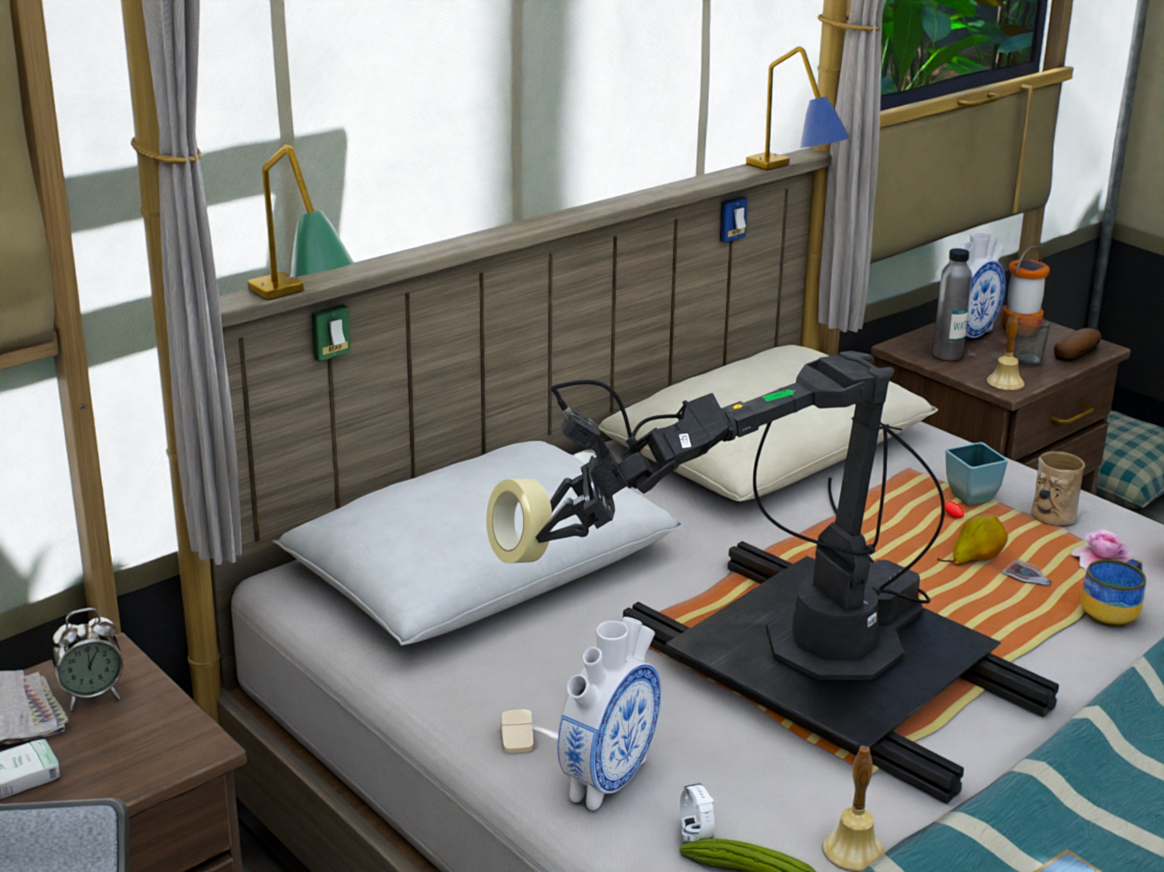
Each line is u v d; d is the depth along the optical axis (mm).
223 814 2278
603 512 2101
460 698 2385
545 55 2944
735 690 2407
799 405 2211
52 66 2324
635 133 3170
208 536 2528
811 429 2997
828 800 2184
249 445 2644
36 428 2488
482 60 2848
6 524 2506
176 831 2230
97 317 2501
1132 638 2568
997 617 2613
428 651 2499
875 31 3218
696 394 3075
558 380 3090
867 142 3300
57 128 2299
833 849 2073
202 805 2247
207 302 2354
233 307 2507
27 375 2449
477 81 2855
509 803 2174
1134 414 4626
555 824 2128
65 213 2348
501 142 2935
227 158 2566
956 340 3577
